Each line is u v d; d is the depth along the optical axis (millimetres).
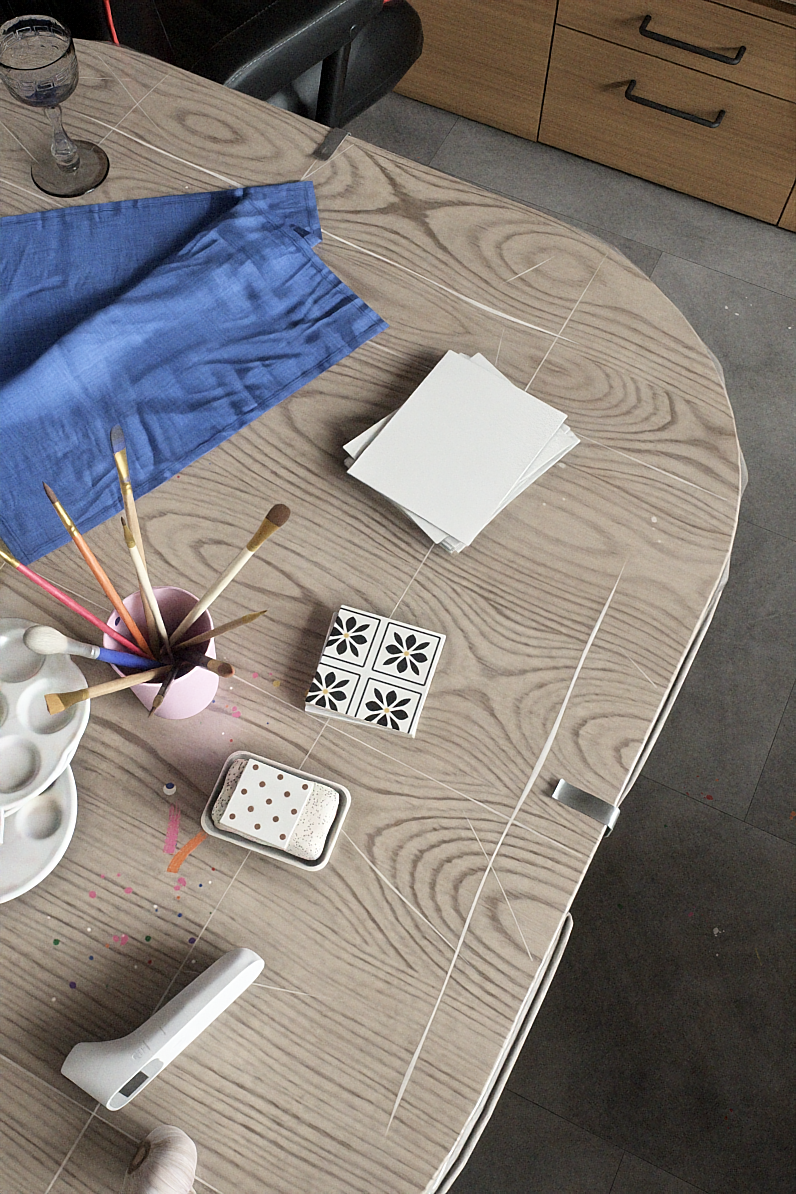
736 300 2059
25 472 1013
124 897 858
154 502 1003
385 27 1723
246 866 869
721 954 1574
